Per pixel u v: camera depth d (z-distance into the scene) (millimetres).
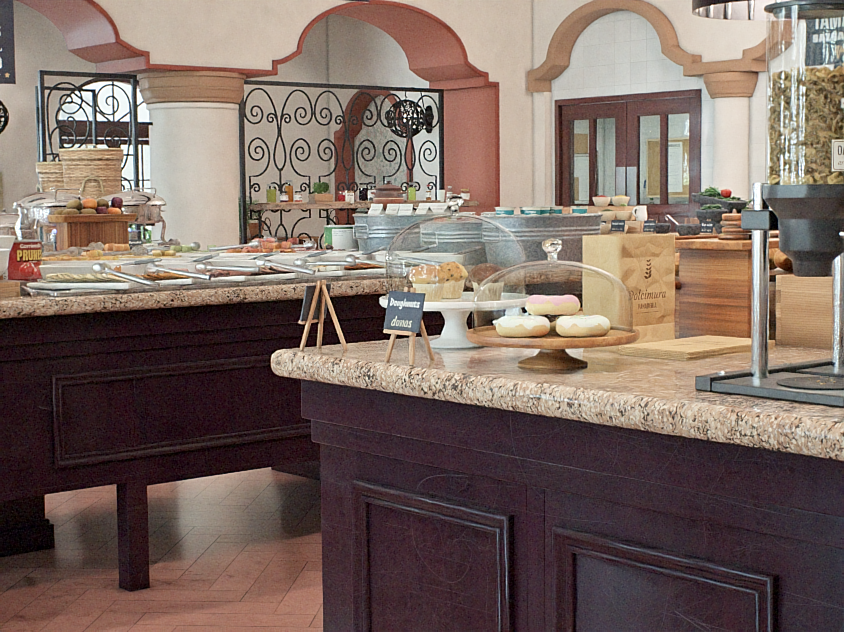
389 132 16518
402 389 2524
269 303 4845
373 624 2738
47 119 12064
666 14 13540
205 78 12450
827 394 2013
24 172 14687
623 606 2258
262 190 16491
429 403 2538
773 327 3163
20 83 14608
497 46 14565
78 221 5872
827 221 2064
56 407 4394
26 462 4358
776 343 2818
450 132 15105
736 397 2108
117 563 4961
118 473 4554
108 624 4257
